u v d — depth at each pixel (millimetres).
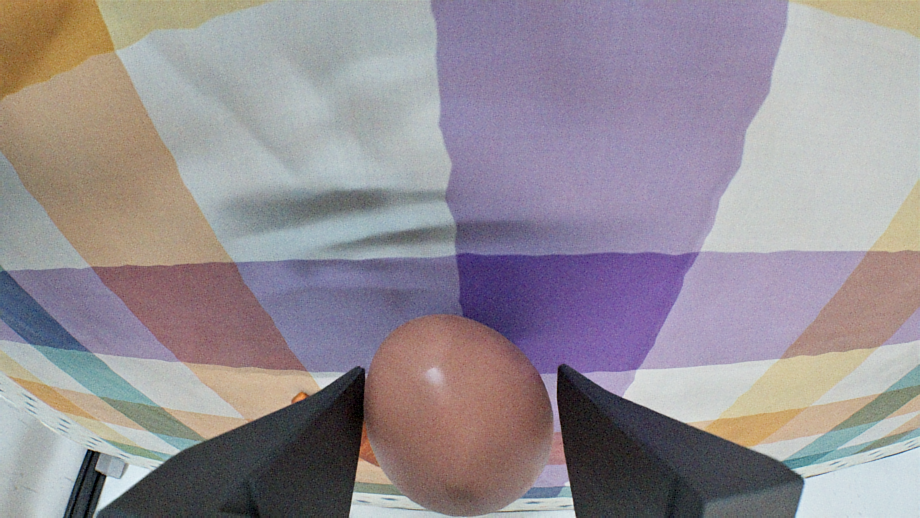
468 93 81
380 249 116
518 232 109
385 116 85
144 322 157
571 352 154
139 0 63
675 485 58
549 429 118
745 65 70
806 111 74
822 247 106
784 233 103
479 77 78
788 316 134
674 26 66
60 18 62
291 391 195
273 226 111
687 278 120
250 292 135
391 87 80
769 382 176
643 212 101
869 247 104
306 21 70
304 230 112
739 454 61
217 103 82
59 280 138
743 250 109
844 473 382
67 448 428
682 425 75
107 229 114
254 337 158
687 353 152
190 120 85
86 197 103
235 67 76
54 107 79
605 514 82
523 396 108
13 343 200
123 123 85
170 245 119
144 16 66
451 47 74
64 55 69
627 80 76
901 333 143
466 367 101
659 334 144
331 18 69
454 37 72
